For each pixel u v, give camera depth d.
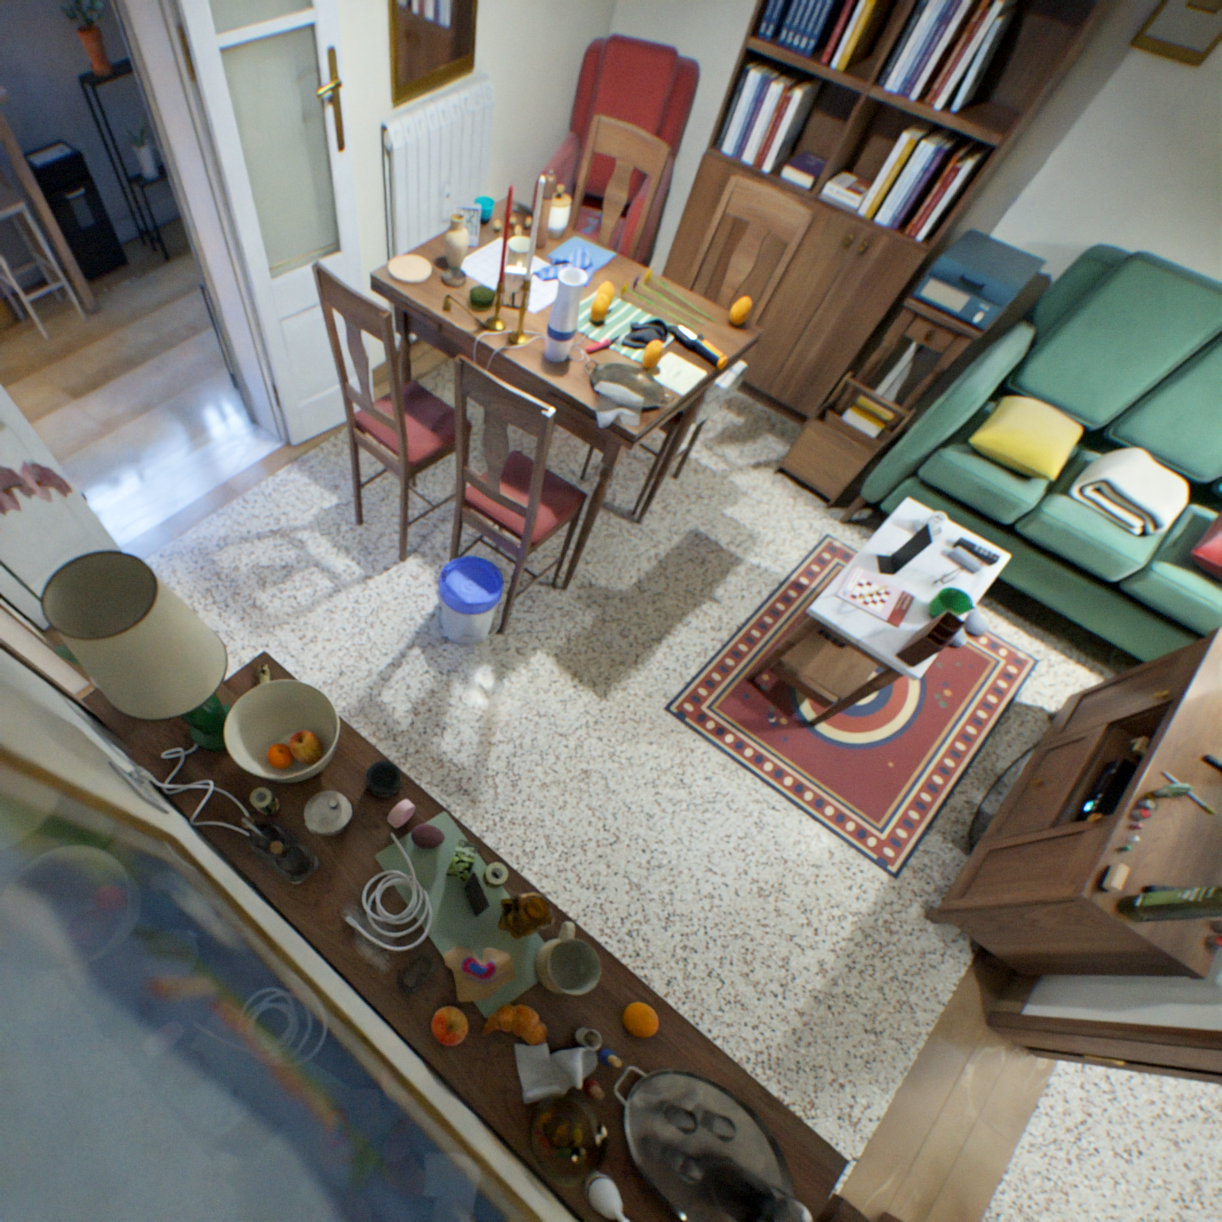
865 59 1.895
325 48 1.576
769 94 2.002
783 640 2.028
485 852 0.987
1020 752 2.069
